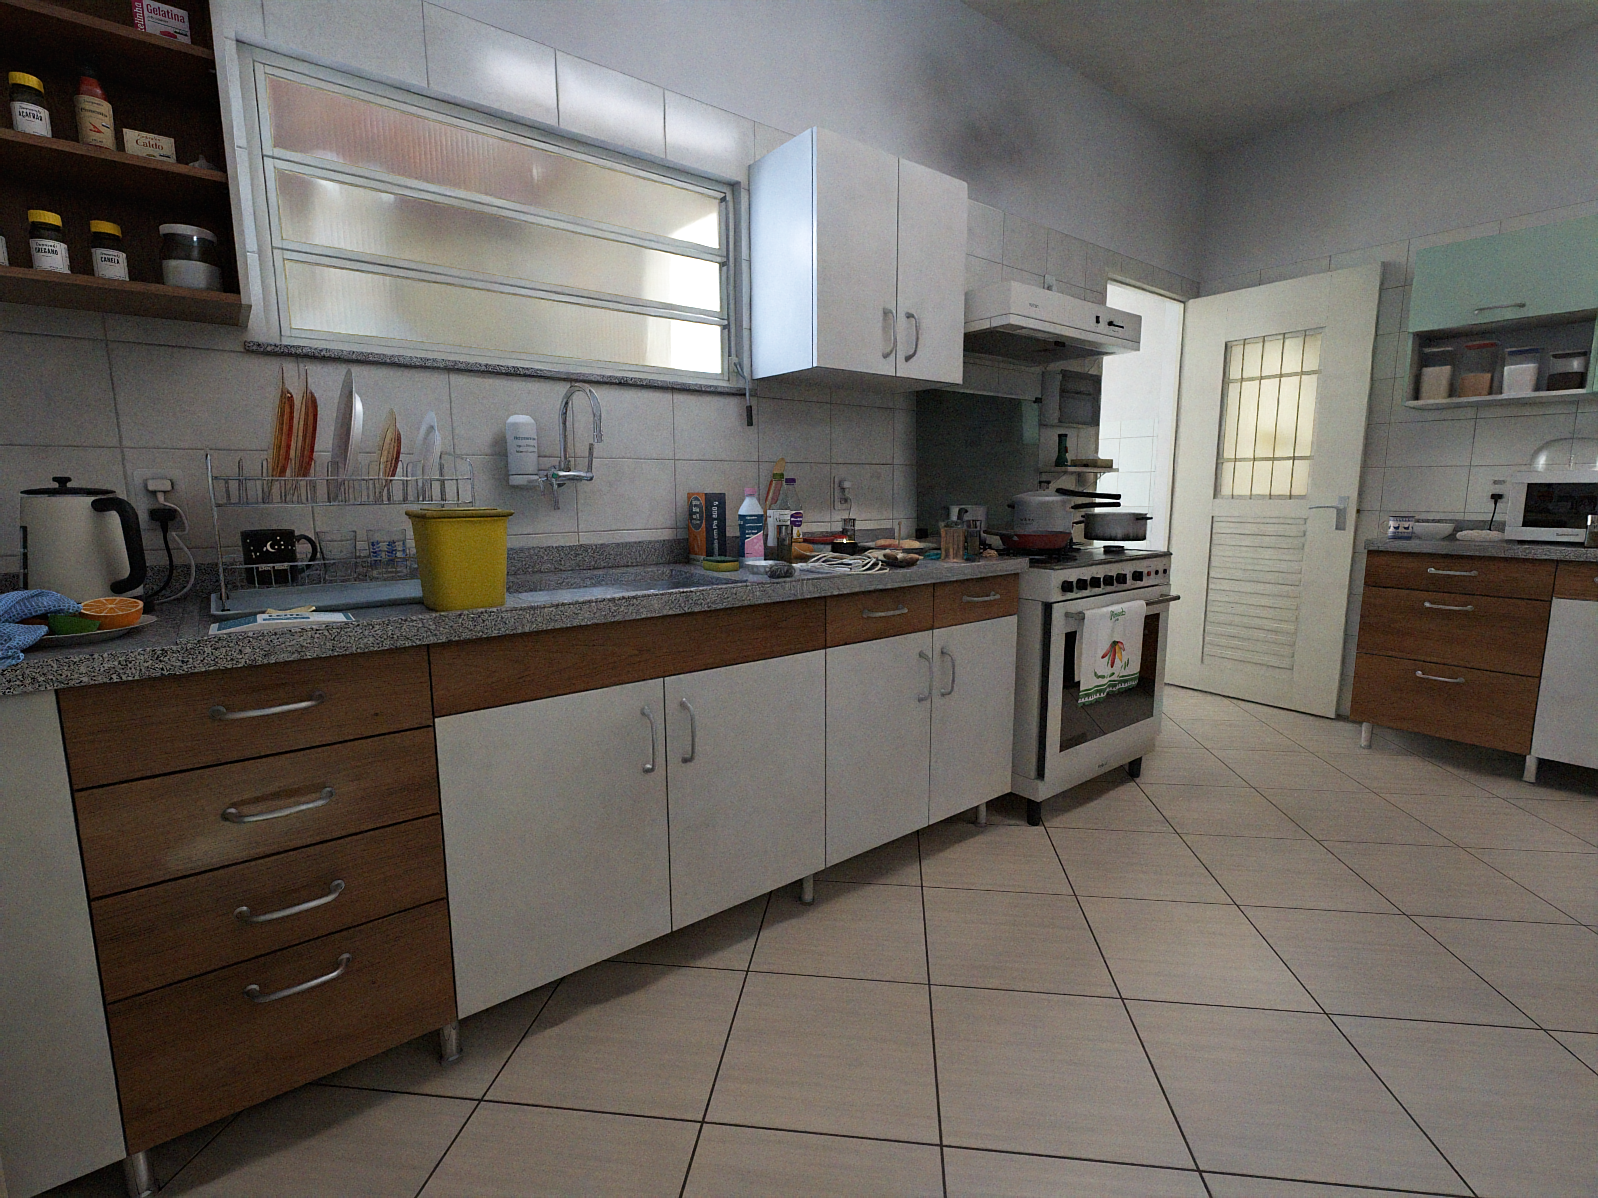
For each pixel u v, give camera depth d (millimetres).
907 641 2039
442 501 1473
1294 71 3133
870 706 1978
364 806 1253
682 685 1611
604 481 2045
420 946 1334
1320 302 3457
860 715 1958
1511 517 2798
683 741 1629
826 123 2371
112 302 1323
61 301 1314
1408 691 2995
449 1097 1379
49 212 1212
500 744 1382
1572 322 2890
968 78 2741
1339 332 3407
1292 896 2041
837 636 1876
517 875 1431
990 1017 1580
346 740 1237
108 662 1012
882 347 2196
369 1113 1343
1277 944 1828
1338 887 2086
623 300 2068
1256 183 3733
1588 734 2606
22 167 1249
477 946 1398
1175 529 4096
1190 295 3932
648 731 1572
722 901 1744
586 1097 1377
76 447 1396
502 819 1400
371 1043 1301
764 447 2361
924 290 2277
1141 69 3114
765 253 2186
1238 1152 1258
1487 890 2068
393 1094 1385
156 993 1108
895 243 2182
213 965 1147
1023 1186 1199
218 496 1533
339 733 1218
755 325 2258
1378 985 1677
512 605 1353
